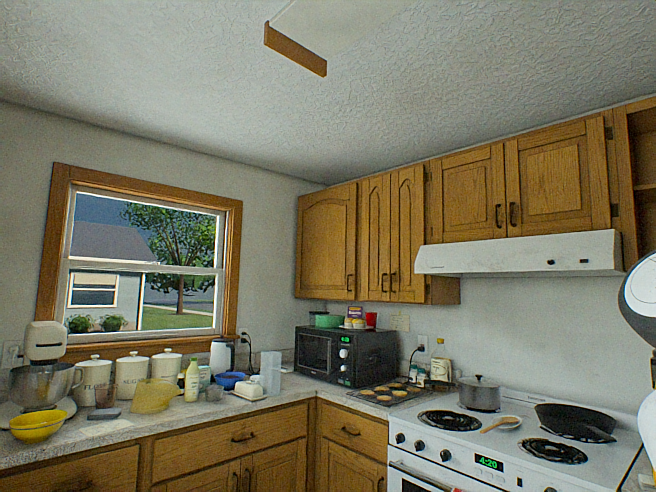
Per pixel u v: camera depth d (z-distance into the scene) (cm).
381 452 157.9
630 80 141.7
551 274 170.4
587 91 149.8
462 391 165.7
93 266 183.9
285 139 201.5
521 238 144.4
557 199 143.8
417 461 139.8
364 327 213.8
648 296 31.2
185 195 212.6
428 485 135.6
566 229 140.3
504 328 184.6
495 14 107.8
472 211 169.1
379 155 225.2
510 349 181.5
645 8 105.1
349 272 222.9
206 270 224.4
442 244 169.8
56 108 167.7
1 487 107.3
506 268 142.6
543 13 107.3
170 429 139.6
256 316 240.8
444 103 160.5
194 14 108.7
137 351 189.5
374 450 160.7
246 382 176.0
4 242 158.2
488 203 164.7
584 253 124.5
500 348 185.0
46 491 114.2
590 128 137.8
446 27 113.4
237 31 115.8
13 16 110.0
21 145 164.5
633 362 146.9
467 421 144.1
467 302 200.2
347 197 230.9
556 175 144.9
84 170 179.1
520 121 177.5
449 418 147.4
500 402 162.5
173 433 143.1
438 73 137.9
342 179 276.7
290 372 227.0
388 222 204.5
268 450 169.3
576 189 139.4
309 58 121.4
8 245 159.0
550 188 146.0
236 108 166.4
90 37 119.2
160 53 127.2
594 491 100.8
